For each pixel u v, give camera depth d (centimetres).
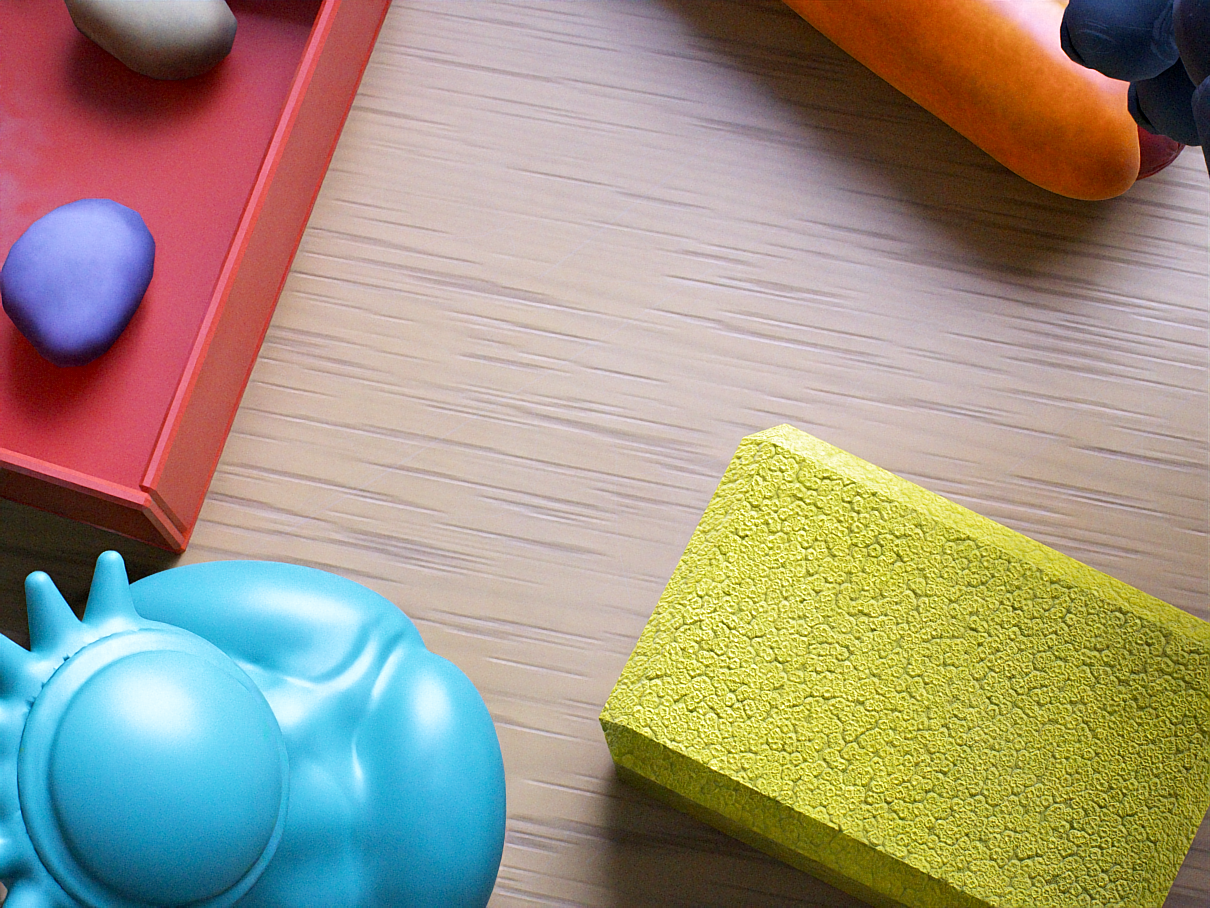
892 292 48.4
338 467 48.2
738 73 49.7
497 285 48.9
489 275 49.0
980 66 46.4
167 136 49.7
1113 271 48.2
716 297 48.6
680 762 43.5
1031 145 46.5
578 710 46.8
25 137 49.9
